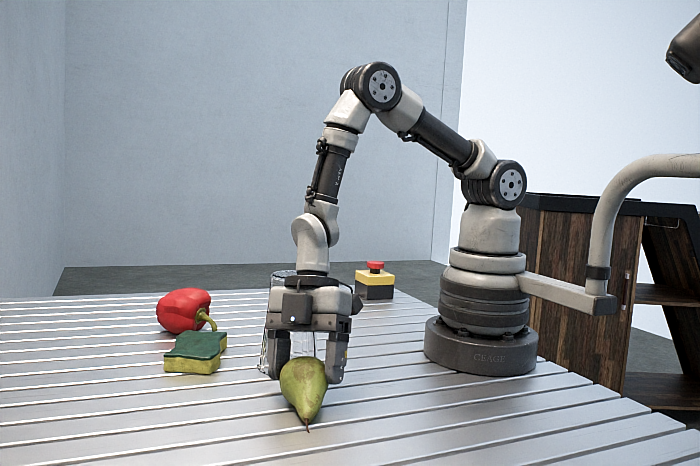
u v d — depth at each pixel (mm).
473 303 793
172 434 564
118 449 527
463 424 629
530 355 799
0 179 2095
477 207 833
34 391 643
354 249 6092
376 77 681
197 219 5356
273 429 588
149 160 5107
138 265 5185
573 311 2230
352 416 630
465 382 752
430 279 5325
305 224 679
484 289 785
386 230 6225
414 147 6237
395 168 6172
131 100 4978
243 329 936
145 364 754
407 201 6289
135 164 5062
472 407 672
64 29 4621
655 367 3093
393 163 6154
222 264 5496
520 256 815
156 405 628
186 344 768
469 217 833
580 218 2187
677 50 479
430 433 599
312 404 608
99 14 4781
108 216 5024
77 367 724
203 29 5153
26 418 576
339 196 5938
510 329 800
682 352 2668
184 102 5168
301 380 629
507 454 561
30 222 2874
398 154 6165
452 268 838
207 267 5298
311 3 5542
